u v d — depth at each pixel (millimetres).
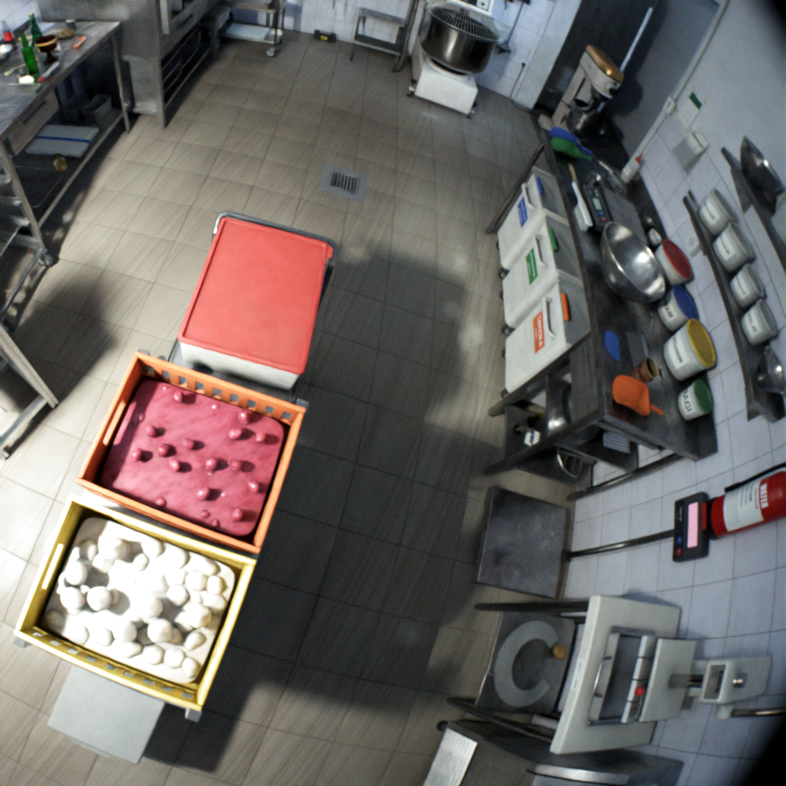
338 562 1688
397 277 2268
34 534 1826
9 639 1627
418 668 1442
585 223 1268
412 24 2801
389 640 1517
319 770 1296
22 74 1863
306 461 1887
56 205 2658
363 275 2284
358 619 1574
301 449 1912
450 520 1704
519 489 1715
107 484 990
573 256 1701
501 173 2649
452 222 2433
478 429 1868
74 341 2221
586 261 1236
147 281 2347
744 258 633
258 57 3393
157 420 1041
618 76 1820
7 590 1722
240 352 1165
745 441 635
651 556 985
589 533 1446
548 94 2873
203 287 1260
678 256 1038
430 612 1543
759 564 423
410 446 1870
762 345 593
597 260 1236
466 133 2864
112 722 1124
